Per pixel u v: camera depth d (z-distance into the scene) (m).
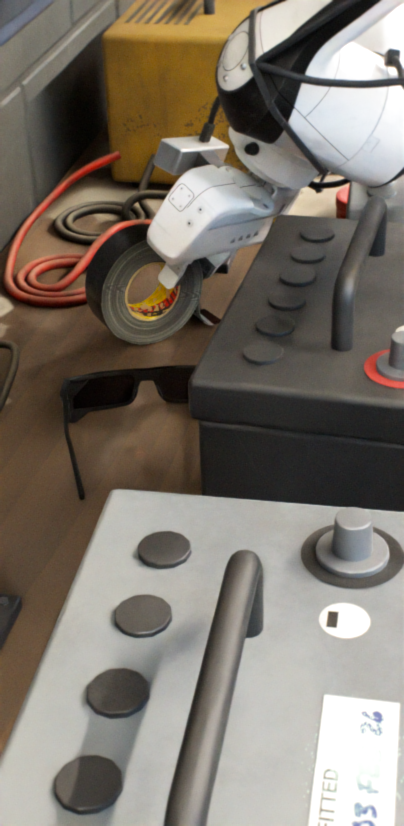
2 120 1.363
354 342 0.769
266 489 0.769
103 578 0.559
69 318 1.238
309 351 0.761
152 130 1.464
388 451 0.731
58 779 0.458
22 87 1.424
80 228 1.428
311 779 0.458
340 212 1.394
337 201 1.393
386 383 0.724
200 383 0.737
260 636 0.523
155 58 1.417
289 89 0.907
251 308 0.812
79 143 1.636
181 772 0.404
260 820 0.443
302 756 0.467
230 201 1.056
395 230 0.910
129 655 0.516
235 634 0.458
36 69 1.465
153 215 1.427
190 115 1.444
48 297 1.260
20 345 1.193
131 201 1.407
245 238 1.167
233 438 0.755
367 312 0.802
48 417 1.080
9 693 0.798
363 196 1.083
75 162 1.610
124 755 0.470
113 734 0.479
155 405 1.092
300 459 0.750
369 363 0.745
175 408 1.087
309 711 0.486
